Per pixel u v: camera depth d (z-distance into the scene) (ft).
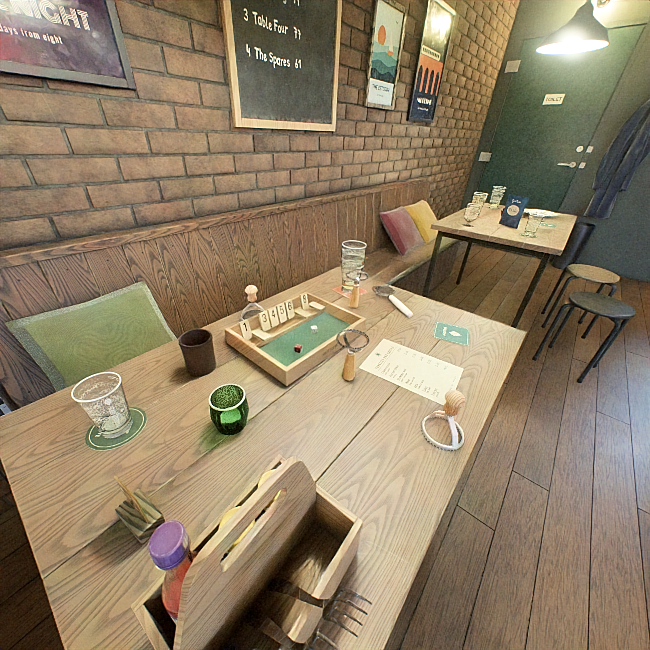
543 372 6.175
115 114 3.053
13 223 2.787
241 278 4.743
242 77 3.848
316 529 1.371
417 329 2.851
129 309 3.318
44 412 1.891
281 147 4.727
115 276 3.400
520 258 11.973
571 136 10.156
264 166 4.612
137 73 3.071
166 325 3.620
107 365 3.050
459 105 9.184
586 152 10.071
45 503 1.453
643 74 8.806
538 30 9.716
